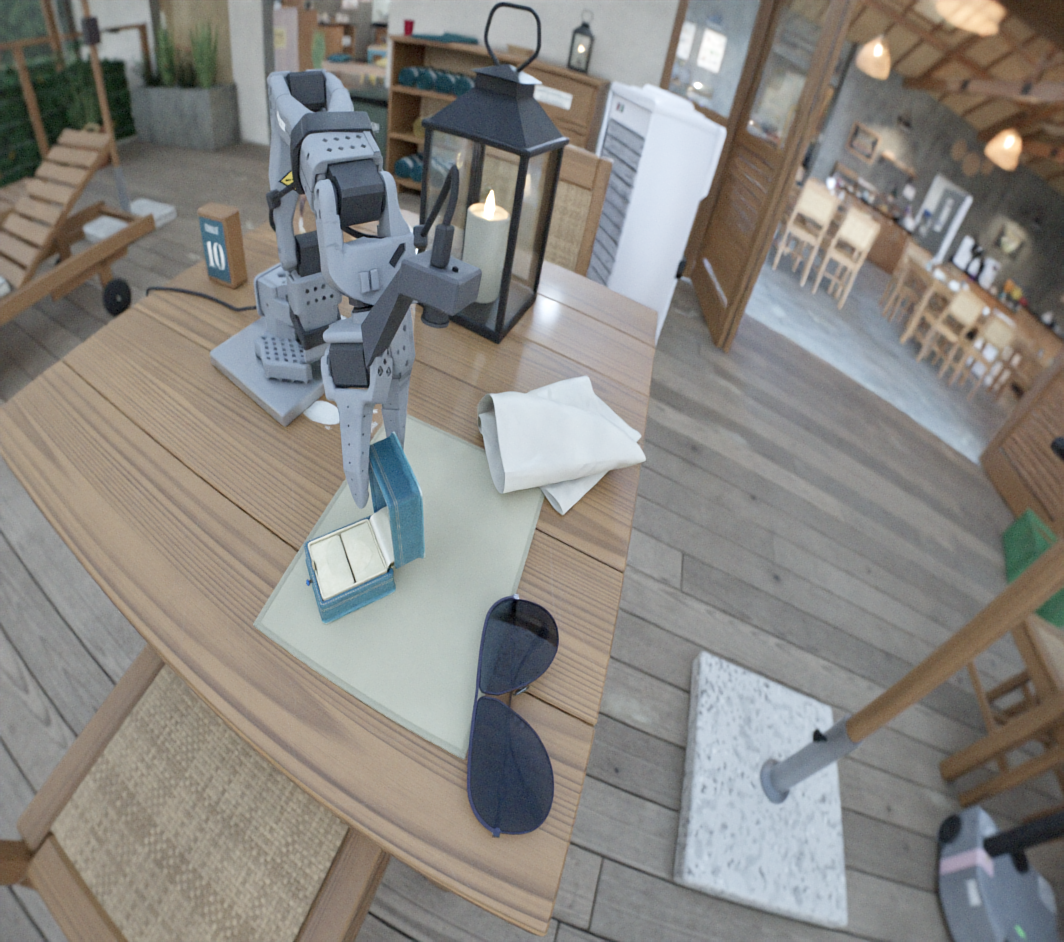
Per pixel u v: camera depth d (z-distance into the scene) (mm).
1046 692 763
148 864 364
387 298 231
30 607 850
